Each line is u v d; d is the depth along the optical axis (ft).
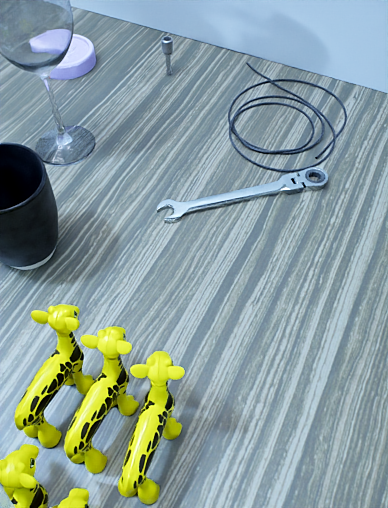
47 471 1.141
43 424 1.127
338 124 1.882
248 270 1.478
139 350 1.323
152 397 1.040
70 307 1.049
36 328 1.365
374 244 1.534
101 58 2.161
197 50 2.195
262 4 1.966
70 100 1.982
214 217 1.604
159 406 1.039
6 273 1.476
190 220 1.597
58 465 1.149
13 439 1.185
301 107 1.946
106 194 1.669
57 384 1.093
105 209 1.628
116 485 1.122
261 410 1.224
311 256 1.508
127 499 1.105
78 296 1.426
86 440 1.028
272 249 1.525
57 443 1.179
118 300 1.417
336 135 1.829
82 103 1.970
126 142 1.827
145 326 1.366
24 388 1.261
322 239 1.547
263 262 1.495
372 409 1.223
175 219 1.576
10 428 1.201
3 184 1.434
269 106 1.951
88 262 1.499
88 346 0.989
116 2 2.294
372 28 1.834
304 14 1.916
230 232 1.566
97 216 1.610
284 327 1.362
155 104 1.963
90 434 1.033
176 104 1.962
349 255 1.509
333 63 2.012
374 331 1.353
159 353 0.978
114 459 1.156
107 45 2.223
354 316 1.381
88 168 1.745
